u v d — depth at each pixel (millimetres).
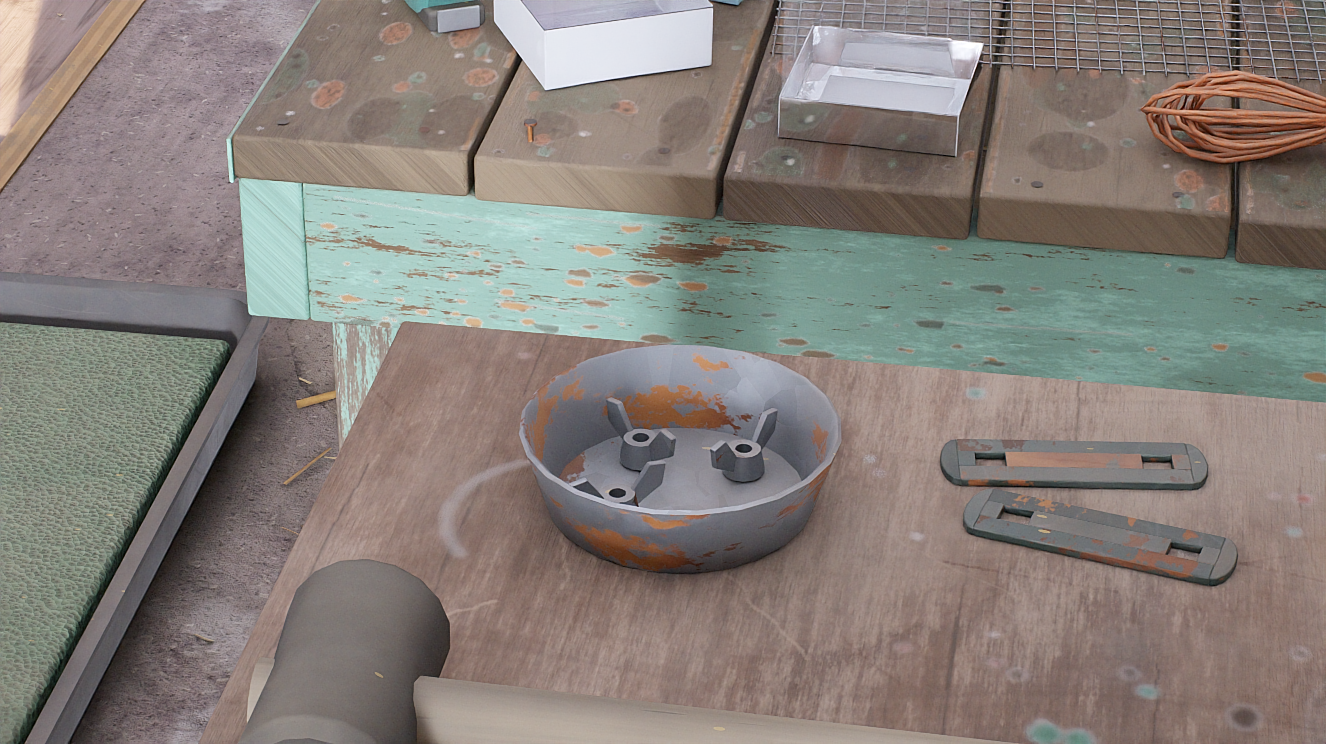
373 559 1136
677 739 991
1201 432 1218
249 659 1080
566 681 1071
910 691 1067
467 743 996
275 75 1739
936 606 1112
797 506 1127
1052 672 1077
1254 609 1112
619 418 1190
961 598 1117
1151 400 1240
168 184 2315
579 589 1120
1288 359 1638
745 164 1644
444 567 1131
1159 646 1091
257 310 1730
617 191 1646
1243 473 1192
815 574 1129
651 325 1693
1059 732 1047
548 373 1255
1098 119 1696
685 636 1095
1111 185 1626
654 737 991
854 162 1647
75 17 2555
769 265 1661
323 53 1765
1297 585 1125
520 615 1105
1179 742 1043
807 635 1096
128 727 1729
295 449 1988
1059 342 1656
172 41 2542
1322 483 1186
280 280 1718
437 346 1273
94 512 1860
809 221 1637
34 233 2245
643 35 1726
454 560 1135
